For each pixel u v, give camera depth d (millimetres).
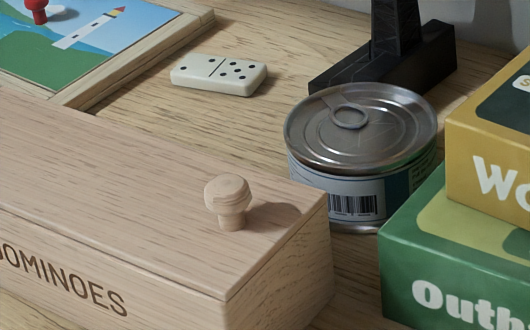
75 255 438
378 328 450
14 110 508
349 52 625
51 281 461
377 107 518
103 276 434
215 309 401
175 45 643
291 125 514
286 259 426
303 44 637
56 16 672
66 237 437
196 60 618
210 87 603
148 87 617
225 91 600
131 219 435
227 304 400
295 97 594
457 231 424
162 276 413
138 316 435
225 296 396
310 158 485
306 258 439
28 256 461
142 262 414
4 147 485
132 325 442
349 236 498
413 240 422
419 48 567
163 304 420
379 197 486
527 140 401
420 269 425
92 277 439
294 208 430
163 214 435
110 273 430
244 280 403
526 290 398
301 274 439
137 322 438
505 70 440
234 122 580
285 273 428
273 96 597
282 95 596
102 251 428
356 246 492
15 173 468
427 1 628
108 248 423
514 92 427
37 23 665
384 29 562
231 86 596
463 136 416
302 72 613
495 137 406
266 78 612
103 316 451
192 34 651
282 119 578
